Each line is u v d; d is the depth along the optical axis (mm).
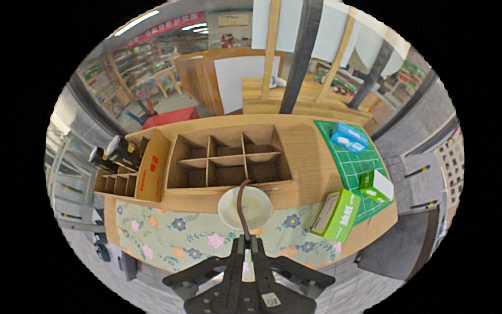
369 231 190
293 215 234
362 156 320
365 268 312
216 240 199
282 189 265
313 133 359
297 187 268
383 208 219
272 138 285
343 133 288
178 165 225
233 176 274
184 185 238
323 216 209
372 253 399
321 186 269
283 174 234
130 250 125
